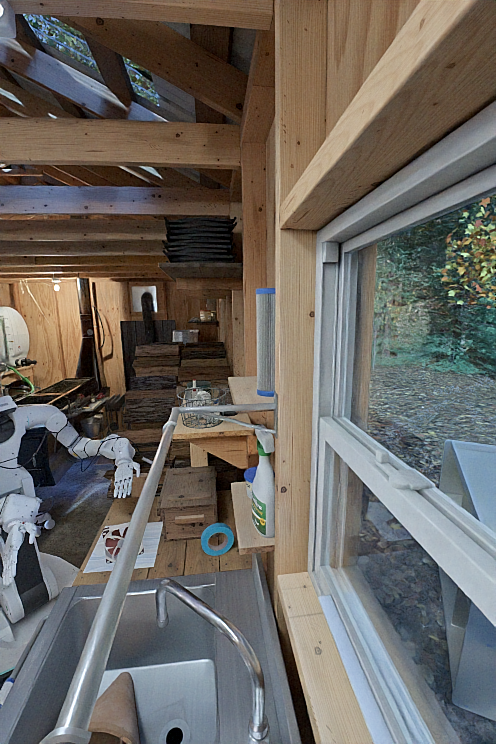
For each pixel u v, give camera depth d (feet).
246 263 3.918
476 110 0.767
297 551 2.390
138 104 5.178
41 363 17.880
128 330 17.790
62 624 2.836
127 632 3.242
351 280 1.951
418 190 1.052
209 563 3.901
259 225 3.852
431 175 0.934
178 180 7.309
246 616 2.919
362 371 2.179
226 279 5.773
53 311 17.448
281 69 1.767
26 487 4.693
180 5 1.749
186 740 2.723
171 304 18.185
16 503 3.389
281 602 2.270
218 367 7.127
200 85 3.485
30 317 17.351
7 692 2.429
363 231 1.605
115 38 3.293
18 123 3.432
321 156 1.179
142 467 5.766
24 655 2.723
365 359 2.165
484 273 19.767
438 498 1.140
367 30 1.333
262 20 1.855
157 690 3.126
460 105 0.750
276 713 2.169
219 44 3.278
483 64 0.616
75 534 8.304
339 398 2.018
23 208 5.357
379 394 22.027
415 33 0.622
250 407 2.168
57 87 4.978
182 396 6.182
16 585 4.567
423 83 0.677
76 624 3.069
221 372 7.041
